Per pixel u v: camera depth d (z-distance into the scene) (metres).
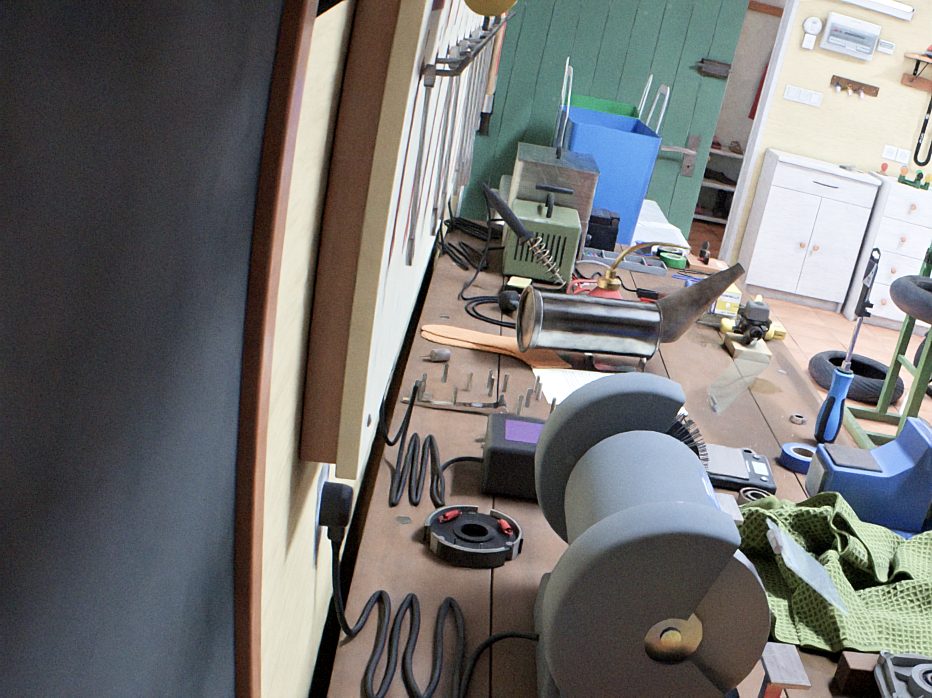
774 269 6.151
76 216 0.184
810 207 5.990
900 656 1.033
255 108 0.320
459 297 1.806
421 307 2.114
